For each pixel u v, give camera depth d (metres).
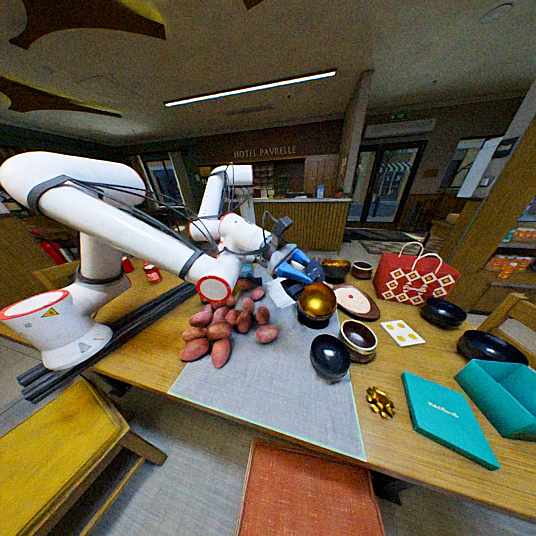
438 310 0.631
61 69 2.056
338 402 0.388
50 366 0.425
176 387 0.427
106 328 0.529
